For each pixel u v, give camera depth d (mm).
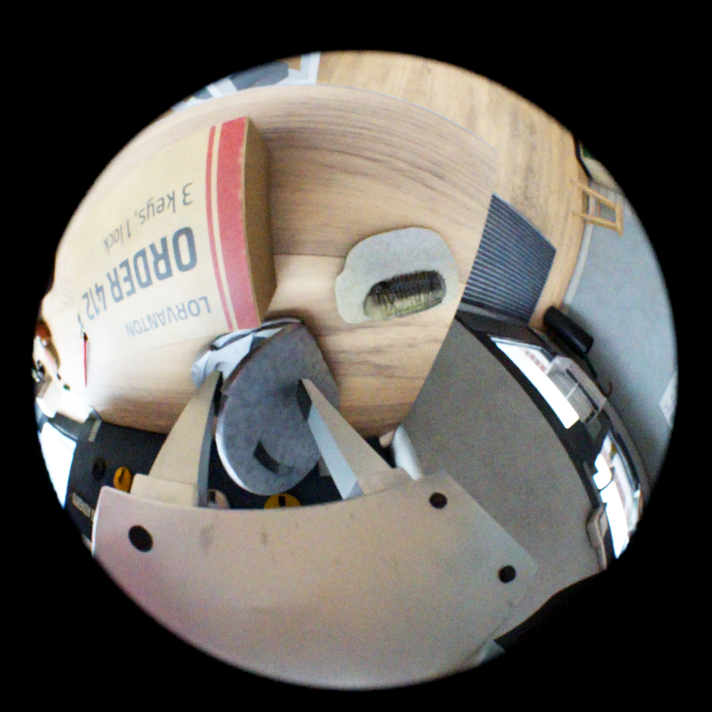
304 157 85
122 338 72
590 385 466
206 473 62
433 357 243
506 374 519
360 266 145
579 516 149
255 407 119
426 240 138
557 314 1008
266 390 126
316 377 176
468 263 166
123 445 175
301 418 160
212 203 53
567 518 158
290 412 147
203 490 52
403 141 82
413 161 96
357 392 256
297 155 83
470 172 100
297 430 156
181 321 84
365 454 91
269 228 113
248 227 70
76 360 88
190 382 190
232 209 58
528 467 268
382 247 138
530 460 281
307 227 126
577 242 671
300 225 124
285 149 76
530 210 576
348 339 202
